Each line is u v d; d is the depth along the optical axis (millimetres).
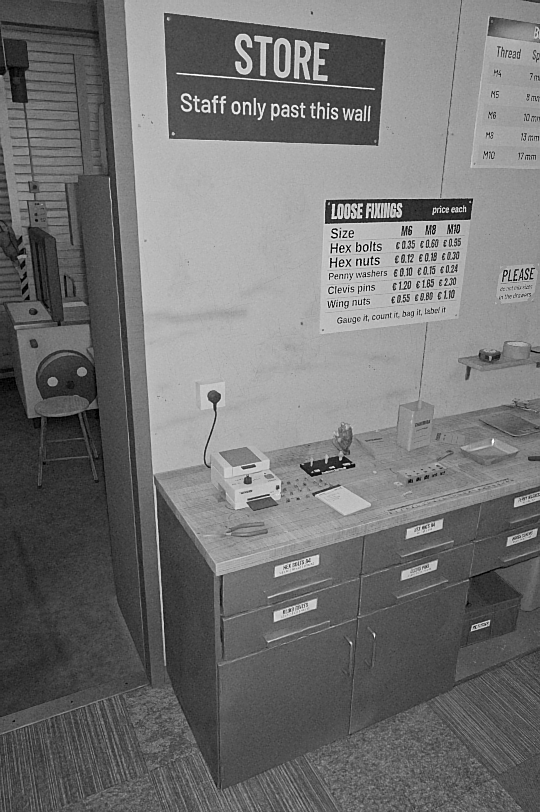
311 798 1929
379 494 1900
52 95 6186
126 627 2638
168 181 1743
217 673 1710
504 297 2461
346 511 1788
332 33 1803
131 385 1893
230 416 2085
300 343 2113
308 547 1674
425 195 2139
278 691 1827
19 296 6619
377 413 2369
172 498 1862
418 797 1937
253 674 1758
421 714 2233
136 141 1672
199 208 1807
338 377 2231
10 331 4882
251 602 1665
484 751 2094
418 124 2036
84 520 3435
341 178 1977
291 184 1909
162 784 1967
